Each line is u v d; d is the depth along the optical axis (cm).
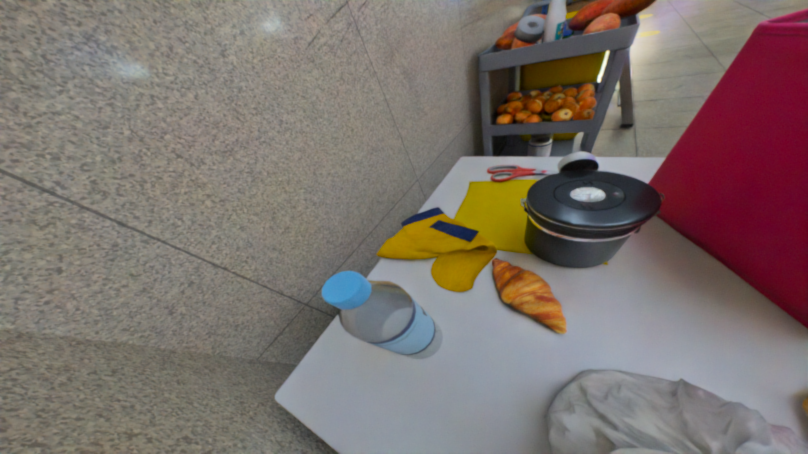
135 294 31.2
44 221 24.3
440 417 25.5
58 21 22.4
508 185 52.1
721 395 21.9
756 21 273.4
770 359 22.9
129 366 26.8
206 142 33.6
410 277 40.1
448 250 40.8
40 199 23.8
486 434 23.7
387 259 44.5
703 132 26.8
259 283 45.0
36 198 23.6
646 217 24.3
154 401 23.1
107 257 28.4
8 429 14.8
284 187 44.7
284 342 53.1
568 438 16.5
